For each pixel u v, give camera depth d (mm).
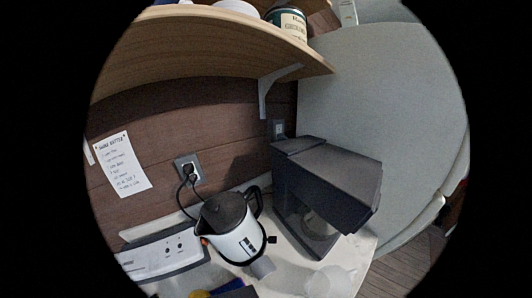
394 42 100
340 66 246
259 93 366
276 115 462
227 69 220
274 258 241
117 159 111
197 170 264
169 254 140
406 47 82
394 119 183
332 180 149
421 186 139
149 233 181
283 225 351
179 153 253
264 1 146
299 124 457
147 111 157
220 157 352
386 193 233
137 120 143
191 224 260
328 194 148
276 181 299
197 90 234
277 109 454
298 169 196
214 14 51
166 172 234
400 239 176
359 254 208
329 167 183
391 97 172
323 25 435
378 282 311
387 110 191
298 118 451
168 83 173
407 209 172
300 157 223
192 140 271
